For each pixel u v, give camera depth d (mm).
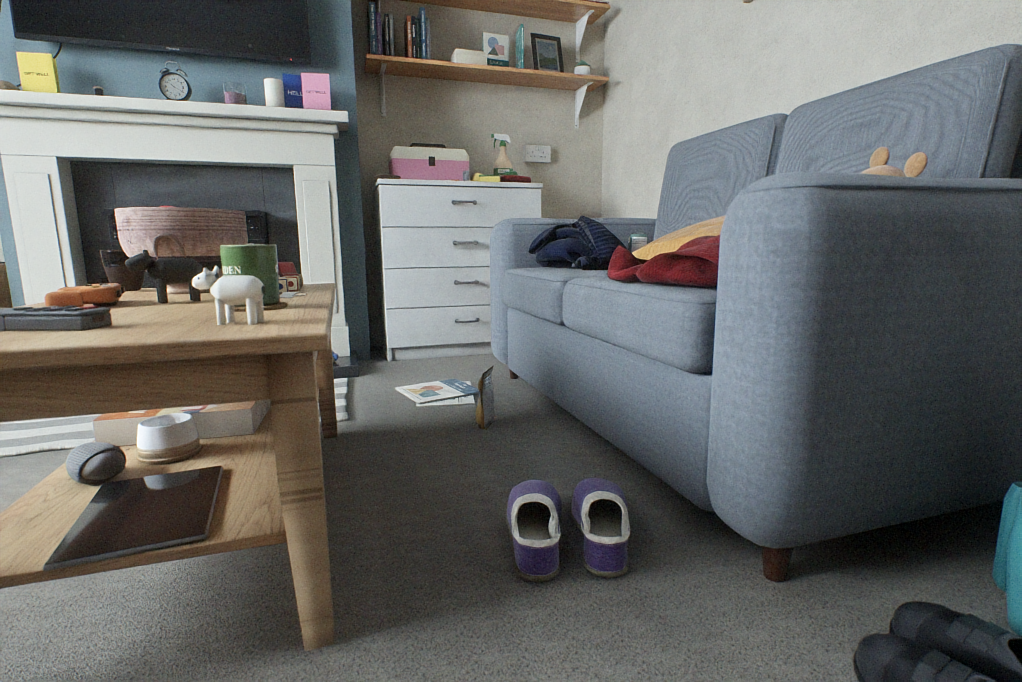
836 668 665
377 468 1273
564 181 3001
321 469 685
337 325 2294
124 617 767
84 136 1924
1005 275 798
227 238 1129
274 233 2253
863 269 711
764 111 1884
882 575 849
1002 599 790
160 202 2111
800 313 704
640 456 1105
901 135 1151
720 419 813
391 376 2167
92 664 681
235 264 828
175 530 695
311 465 665
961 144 1040
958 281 769
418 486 1176
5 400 565
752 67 1925
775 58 1823
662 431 1021
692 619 753
